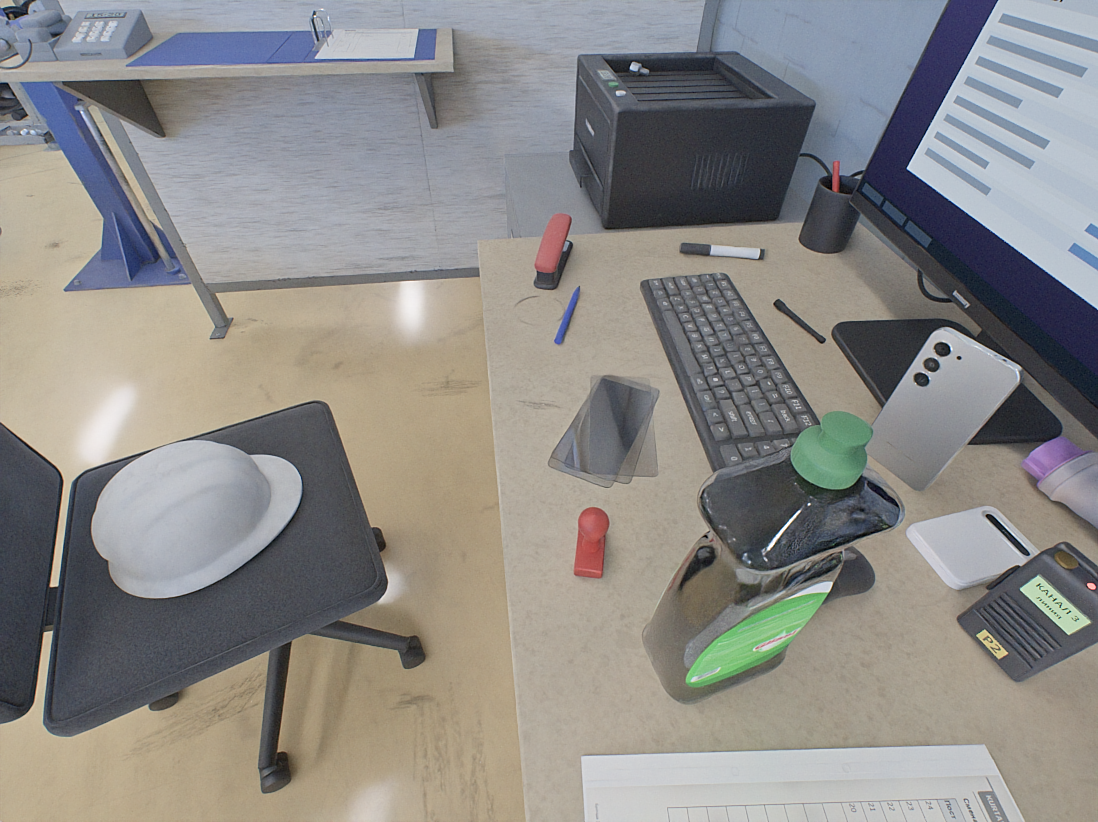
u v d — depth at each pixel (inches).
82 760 40.05
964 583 18.45
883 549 19.84
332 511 34.05
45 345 74.41
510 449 23.08
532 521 20.54
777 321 29.85
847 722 15.78
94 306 81.07
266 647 29.15
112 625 28.76
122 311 80.23
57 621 29.46
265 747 37.85
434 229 70.97
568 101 62.08
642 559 19.45
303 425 39.30
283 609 29.79
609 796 14.40
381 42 49.70
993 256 21.69
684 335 27.55
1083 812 14.32
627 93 36.62
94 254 91.83
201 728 41.61
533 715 15.83
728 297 29.74
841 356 27.74
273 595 30.19
